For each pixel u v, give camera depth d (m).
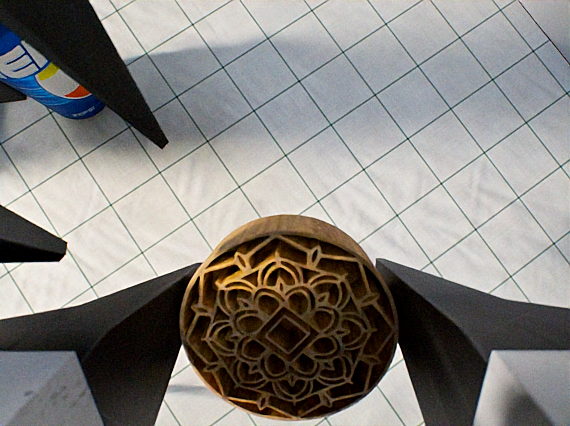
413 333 0.071
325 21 0.290
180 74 0.281
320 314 0.089
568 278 0.272
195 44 0.284
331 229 0.086
